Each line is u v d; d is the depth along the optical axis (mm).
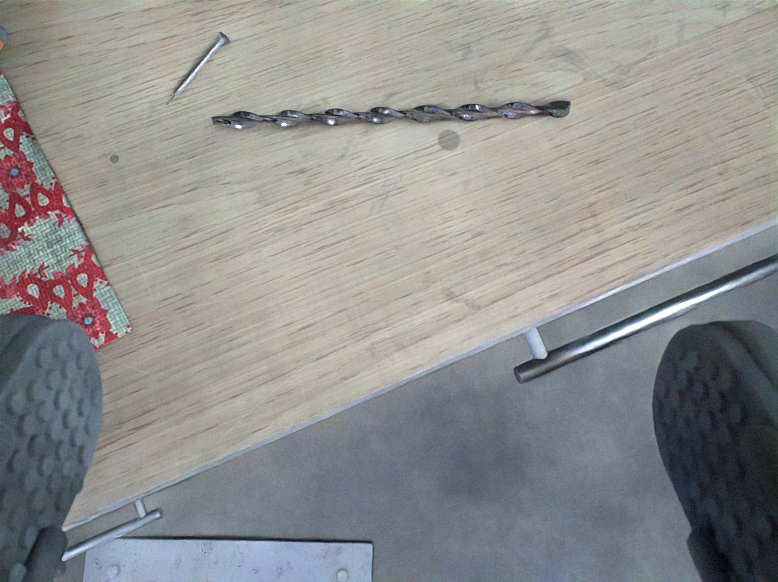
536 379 1151
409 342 293
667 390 104
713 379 90
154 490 282
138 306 291
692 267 1199
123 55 312
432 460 1119
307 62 315
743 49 326
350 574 1069
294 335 292
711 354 91
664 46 324
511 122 314
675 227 308
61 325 93
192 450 281
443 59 318
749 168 315
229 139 307
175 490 1094
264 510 1094
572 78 319
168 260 295
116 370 286
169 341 289
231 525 1088
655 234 307
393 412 1131
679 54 324
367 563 1073
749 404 82
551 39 323
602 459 1131
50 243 293
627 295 1185
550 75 319
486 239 303
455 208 305
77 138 304
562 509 1114
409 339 294
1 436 75
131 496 279
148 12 316
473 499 1111
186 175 303
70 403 96
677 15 328
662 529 1115
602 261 304
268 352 290
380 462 1115
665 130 316
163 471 279
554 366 408
